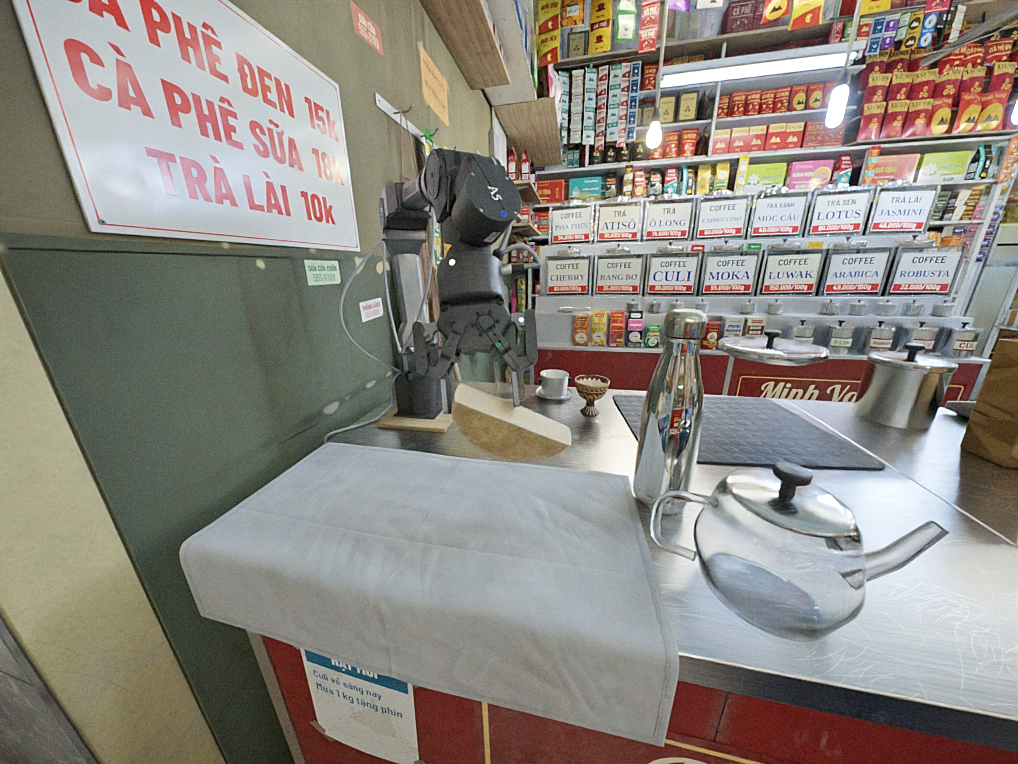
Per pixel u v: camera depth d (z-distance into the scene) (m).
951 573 0.324
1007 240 2.870
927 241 1.647
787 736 0.302
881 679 0.242
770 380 1.728
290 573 0.345
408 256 0.647
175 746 0.470
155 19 0.408
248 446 0.563
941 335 1.610
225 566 0.365
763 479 0.301
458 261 0.338
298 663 0.458
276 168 0.587
